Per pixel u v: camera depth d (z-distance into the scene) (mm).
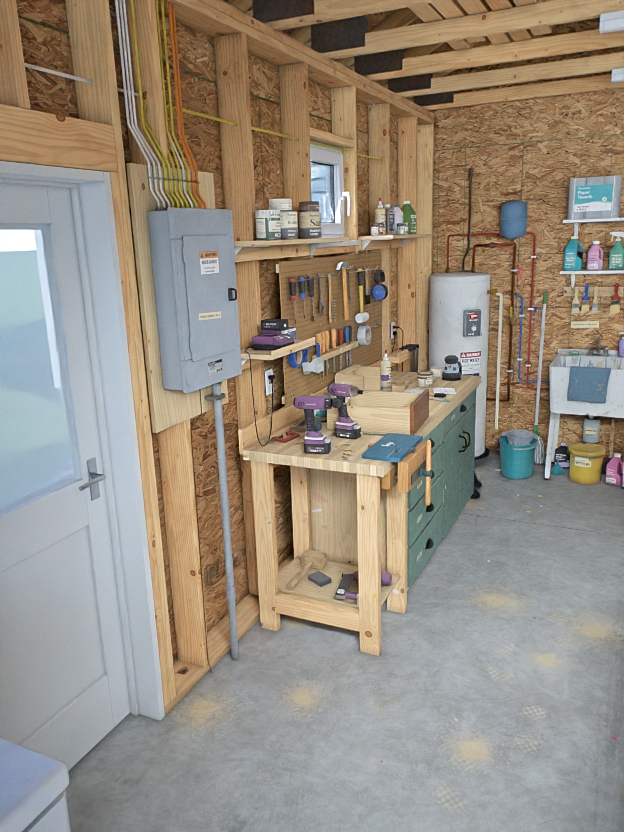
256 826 2176
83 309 2306
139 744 2545
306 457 2900
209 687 2852
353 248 4060
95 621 2503
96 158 2120
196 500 2755
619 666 2902
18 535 2133
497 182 5254
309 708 2704
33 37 2045
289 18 2986
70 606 2381
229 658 3043
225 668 2973
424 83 4537
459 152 5319
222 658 3045
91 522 2422
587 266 4935
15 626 2170
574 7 3046
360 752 2467
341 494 3382
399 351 4955
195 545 2785
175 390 2549
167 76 2462
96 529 2448
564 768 2367
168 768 2425
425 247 5570
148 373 2413
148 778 2384
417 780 2334
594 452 4887
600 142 4898
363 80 3994
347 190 4028
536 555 3904
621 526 4245
